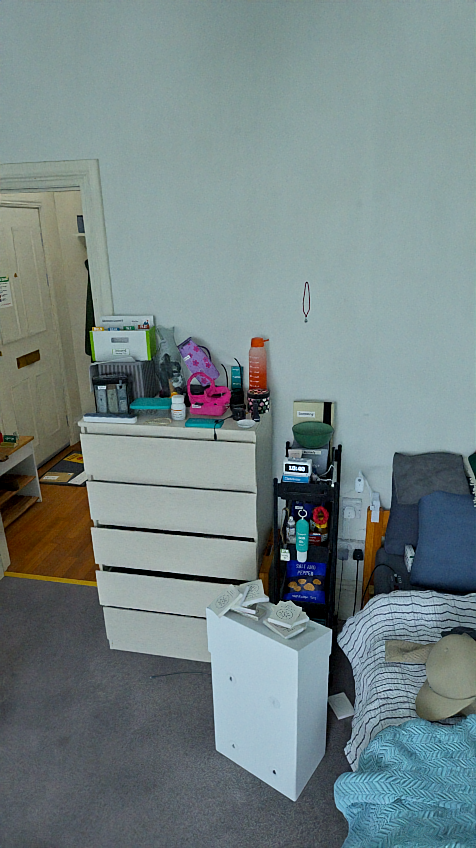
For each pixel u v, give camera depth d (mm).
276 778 1829
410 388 2218
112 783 1888
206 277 2233
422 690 1555
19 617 2712
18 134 2191
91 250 2274
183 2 1919
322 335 2218
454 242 2003
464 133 1881
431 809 1237
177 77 2004
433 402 2218
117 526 2415
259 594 1760
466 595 1915
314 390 2303
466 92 1840
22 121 2170
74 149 2166
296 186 2047
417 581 2058
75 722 2125
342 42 1864
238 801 1818
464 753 1342
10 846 1702
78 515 3671
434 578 2020
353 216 2043
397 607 1878
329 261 2115
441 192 1957
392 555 2288
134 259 2269
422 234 2016
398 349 2175
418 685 1599
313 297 2173
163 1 1930
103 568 2351
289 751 1747
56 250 4484
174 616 2330
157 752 1995
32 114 2153
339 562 2564
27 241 4086
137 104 2063
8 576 3038
